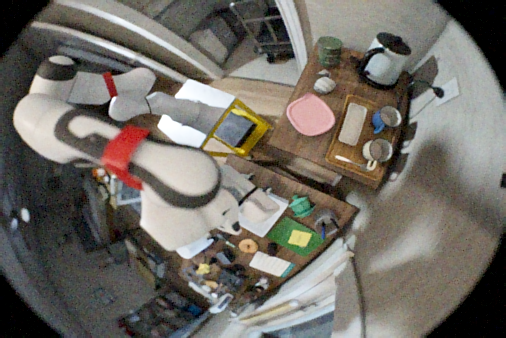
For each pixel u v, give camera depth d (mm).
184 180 157
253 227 602
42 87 77
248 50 1389
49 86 90
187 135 726
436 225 102
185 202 161
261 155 1392
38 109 70
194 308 1811
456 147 98
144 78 365
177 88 1841
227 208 280
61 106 107
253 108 1404
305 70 470
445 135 135
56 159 117
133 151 139
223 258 634
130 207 2520
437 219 107
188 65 1266
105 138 123
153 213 209
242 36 1408
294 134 509
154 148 155
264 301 551
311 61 455
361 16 173
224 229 321
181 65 1295
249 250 622
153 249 2319
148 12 529
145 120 2160
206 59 1184
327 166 468
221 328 503
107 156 121
